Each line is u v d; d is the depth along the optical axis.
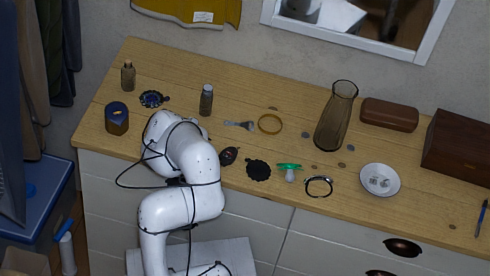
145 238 1.286
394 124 1.810
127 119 1.682
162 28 1.894
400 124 1.811
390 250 1.706
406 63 1.781
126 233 2.004
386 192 1.688
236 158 1.706
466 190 1.740
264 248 1.884
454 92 1.817
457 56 1.725
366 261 1.810
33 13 1.428
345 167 1.734
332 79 1.886
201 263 1.716
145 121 1.743
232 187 1.665
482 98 1.809
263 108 1.828
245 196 1.718
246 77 1.895
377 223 1.637
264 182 1.669
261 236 1.841
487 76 1.750
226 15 1.755
